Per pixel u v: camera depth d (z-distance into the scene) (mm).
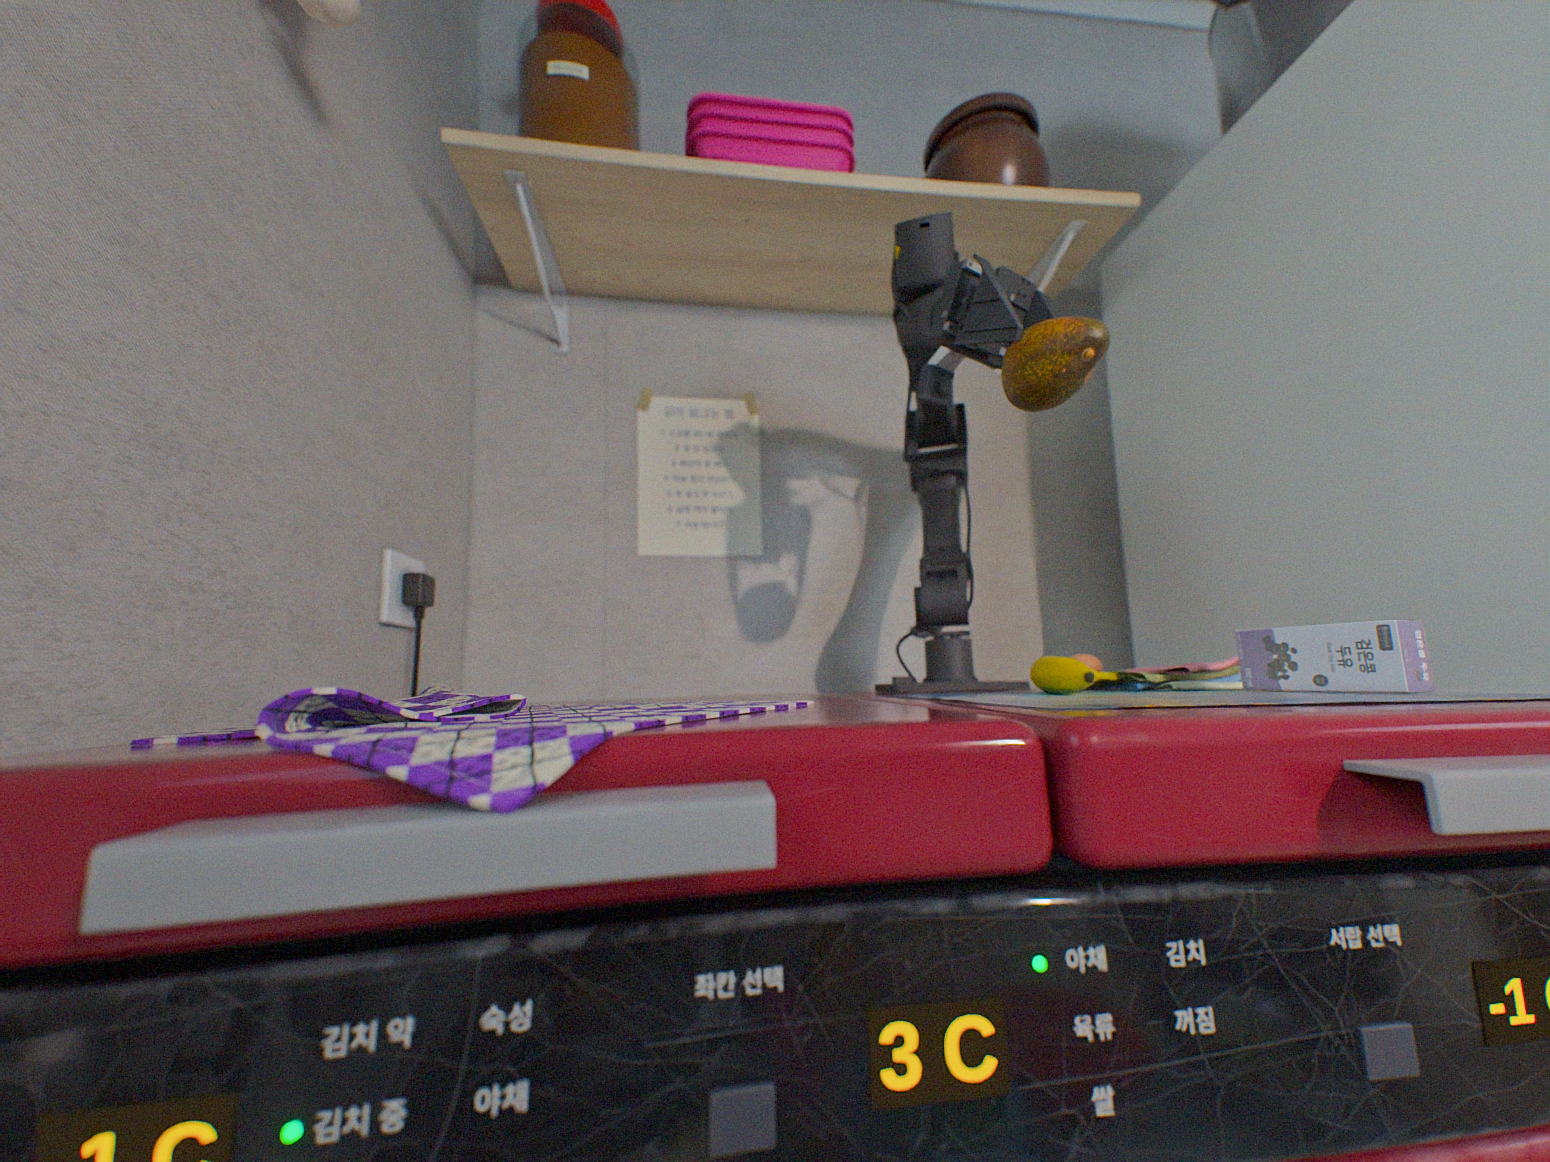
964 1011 250
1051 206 866
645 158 779
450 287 910
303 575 571
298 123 584
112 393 397
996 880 278
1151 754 277
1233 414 840
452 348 909
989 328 564
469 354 973
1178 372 933
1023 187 852
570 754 235
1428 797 258
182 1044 215
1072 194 861
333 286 627
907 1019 247
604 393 1009
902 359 1094
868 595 1027
